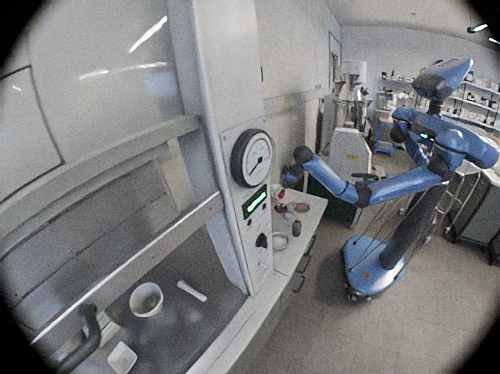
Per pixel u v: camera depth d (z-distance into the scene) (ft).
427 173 1.574
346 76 3.788
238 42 0.646
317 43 7.006
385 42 9.448
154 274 1.901
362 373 2.115
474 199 3.393
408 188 1.712
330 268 4.641
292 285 3.003
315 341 3.002
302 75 6.285
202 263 2.054
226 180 0.818
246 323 1.434
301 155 1.964
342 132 4.443
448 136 1.278
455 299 2.600
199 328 1.362
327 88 9.502
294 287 3.375
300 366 2.565
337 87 5.336
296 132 7.050
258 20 3.376
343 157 4.784
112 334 1.147
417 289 3.358
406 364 1.906
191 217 0.721
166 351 1.129
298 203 2.948
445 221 5.032
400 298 3.332
